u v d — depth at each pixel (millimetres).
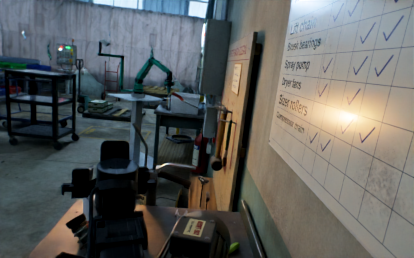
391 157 325
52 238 801
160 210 1019
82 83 9500
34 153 3867
